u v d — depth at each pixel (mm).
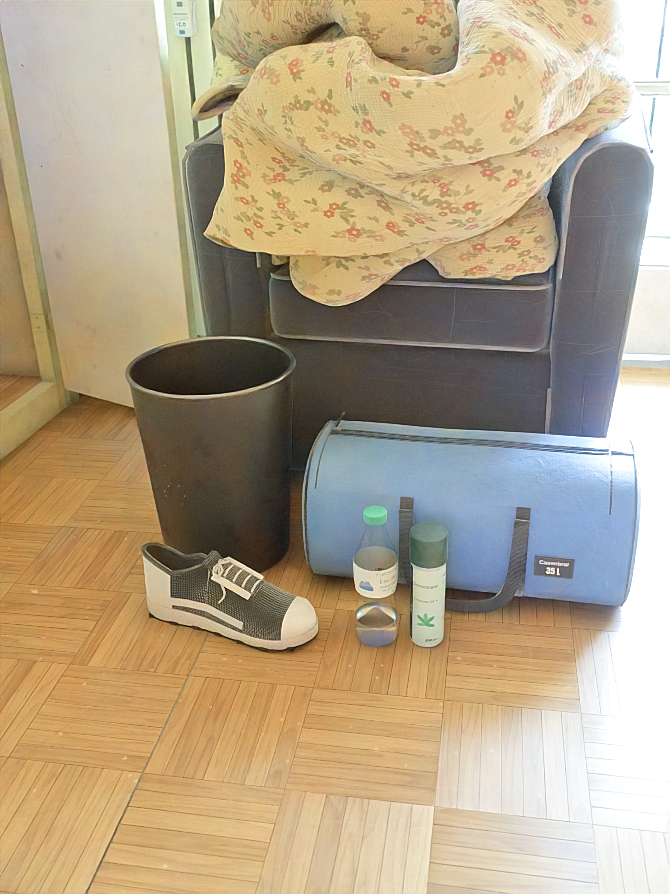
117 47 1600
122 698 1229
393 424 1467
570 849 992
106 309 1890
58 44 1674
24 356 2106
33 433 2009
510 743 1136
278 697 1223
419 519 1329
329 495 1351
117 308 1870
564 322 1440
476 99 1172
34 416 2007
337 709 1199
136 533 1616
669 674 1244
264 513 1439
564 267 1411
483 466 1328
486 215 1274
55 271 1932
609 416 1498
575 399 1487
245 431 1346
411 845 1002
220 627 1334
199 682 1254
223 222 1349
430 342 1513
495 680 1242
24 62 1740
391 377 1561
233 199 1326
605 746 1127
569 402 1492
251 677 1261
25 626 1379
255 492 1408
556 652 1292
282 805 1057
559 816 1033
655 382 2186
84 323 1947
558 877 961
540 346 1477
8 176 1883
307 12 1333
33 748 1150
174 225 1692
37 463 1878
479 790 1070
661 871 964
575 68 1235
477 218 1271
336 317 1528
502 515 1301
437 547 1229
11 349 2106
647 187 1330
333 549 1384
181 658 1301
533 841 1003
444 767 1103
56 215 1861
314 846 1004
